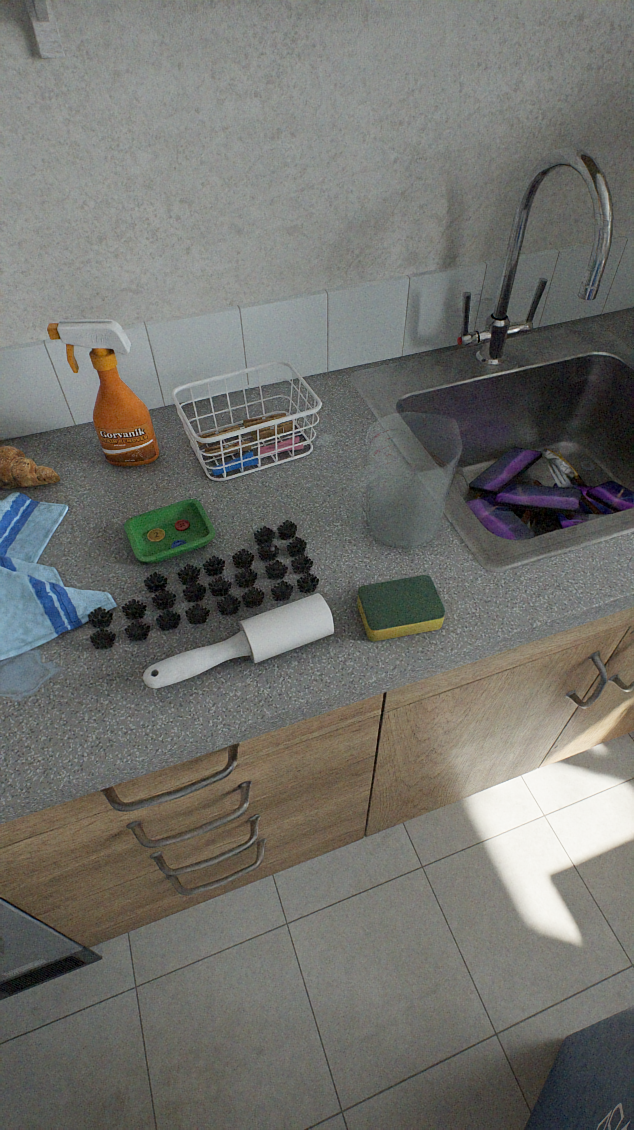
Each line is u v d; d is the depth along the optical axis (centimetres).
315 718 81.8
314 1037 122.0
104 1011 124.9
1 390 94.1
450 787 127.3
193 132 80.2
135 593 79.3
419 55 82.9
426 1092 116.6
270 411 104.7
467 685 91.9
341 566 82.1
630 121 100.1
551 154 85.4
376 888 139.4
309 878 140.8
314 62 79.4
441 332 115.2
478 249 107.1
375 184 93.0
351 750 94.1
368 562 82.6
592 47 89.9
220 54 75.4
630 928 134.1
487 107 90.8
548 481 122.7
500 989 127.0
